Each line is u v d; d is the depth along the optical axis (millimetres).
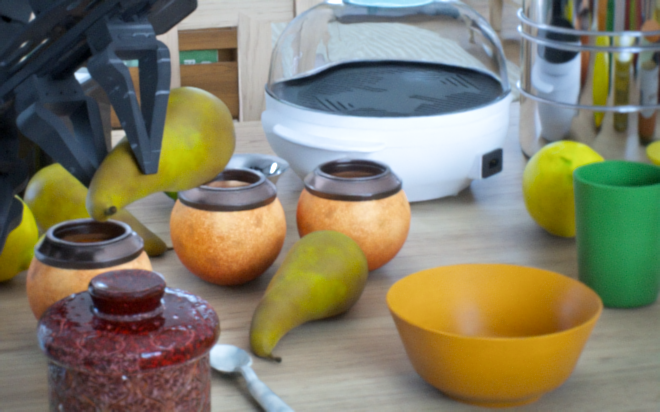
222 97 4513
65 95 1128
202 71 4488
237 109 4527
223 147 1115
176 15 1192
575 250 1475
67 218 1483
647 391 1205
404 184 1566
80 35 1092
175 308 1103
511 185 1647
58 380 1087
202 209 1369
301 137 1562
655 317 1332
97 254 1248
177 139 1098
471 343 1138
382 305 1361
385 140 1545
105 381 1066
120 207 1069
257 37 2147
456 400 1191
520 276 1258
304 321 1301
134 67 4459
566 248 1480
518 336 1253
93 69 1069
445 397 1198
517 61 5371
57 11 1092
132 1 1064
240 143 1793
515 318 1256
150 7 1088
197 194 1374
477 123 1569
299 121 1579
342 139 1554
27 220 1399
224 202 1364
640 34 1635
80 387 1073
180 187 1114
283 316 1278
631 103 1654
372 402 1192
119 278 1109
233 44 4484
